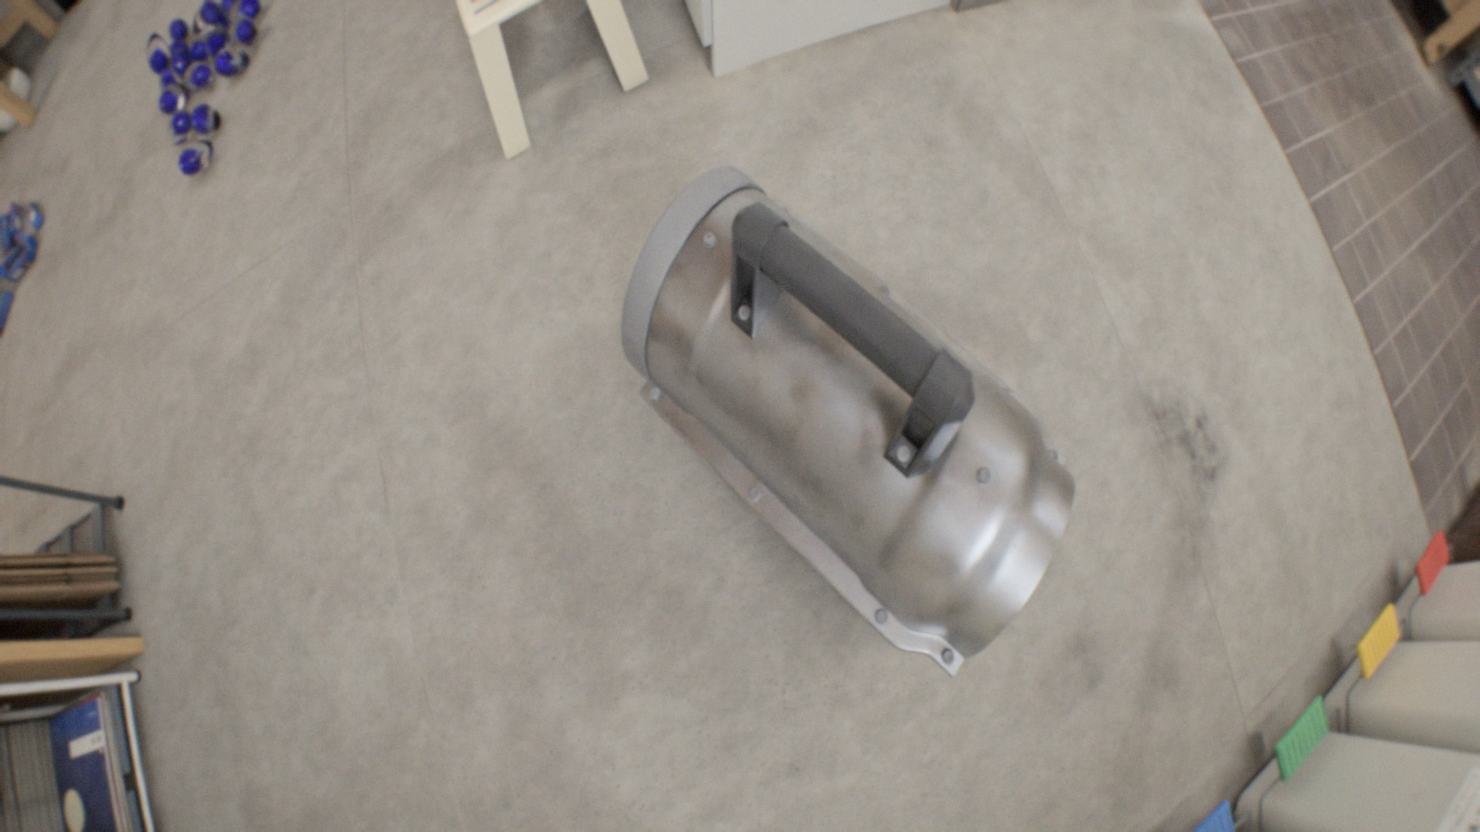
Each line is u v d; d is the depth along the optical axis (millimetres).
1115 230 906
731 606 781
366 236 911
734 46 918
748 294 499
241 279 900
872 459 474
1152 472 812
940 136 942
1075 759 722
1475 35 1036
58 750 616
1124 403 838
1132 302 876
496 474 821
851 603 537
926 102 957
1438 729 467
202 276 905
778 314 511
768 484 567
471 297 882
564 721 746
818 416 492
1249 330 866
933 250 894
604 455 827
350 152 952
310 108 982
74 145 1013
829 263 418
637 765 734
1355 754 555
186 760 709
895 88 963
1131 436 826
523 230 906
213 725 726
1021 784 718
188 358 868
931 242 897
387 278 892
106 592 713
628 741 741
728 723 747
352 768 723
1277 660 736
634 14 1004
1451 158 994
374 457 826
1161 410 834
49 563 598
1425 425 820
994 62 981
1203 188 931
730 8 841
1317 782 574
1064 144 943
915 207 910
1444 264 912
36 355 878
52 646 562
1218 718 722
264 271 902
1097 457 819
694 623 776
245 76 1015
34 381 864
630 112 953
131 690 730
